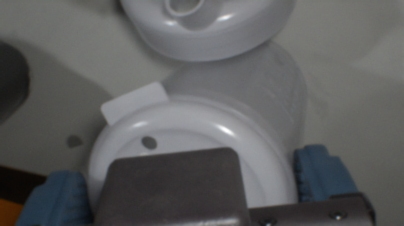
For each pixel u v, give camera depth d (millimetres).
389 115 306
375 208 326
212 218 130
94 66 333
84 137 351
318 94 310
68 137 353
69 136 353
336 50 300
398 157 313
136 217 132
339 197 185
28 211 200
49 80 343
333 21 295
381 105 305
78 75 337
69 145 355
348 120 311
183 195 138
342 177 199
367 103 306
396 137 309
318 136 318
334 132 316
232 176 145
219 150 158
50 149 359
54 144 357
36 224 191
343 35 297
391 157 313
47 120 353
